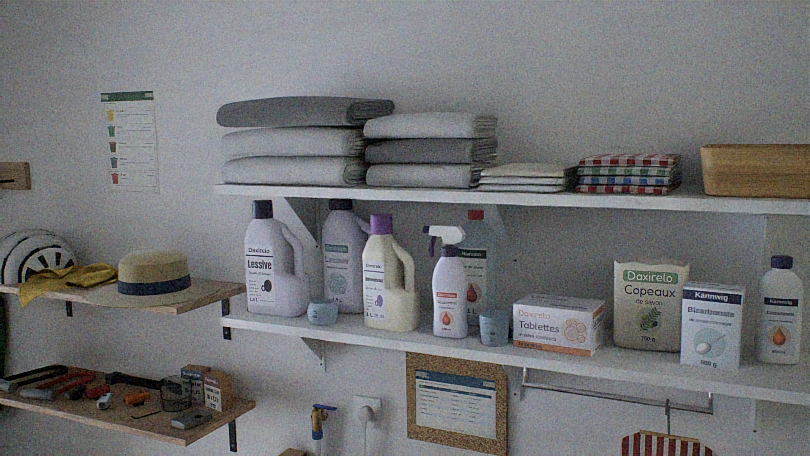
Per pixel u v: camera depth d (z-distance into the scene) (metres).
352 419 1.924
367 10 1.741
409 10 1.694
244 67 1.922
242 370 2.069
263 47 1.887
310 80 1.838
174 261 1.878
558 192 1.364
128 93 2.114
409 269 1.588
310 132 1.579
